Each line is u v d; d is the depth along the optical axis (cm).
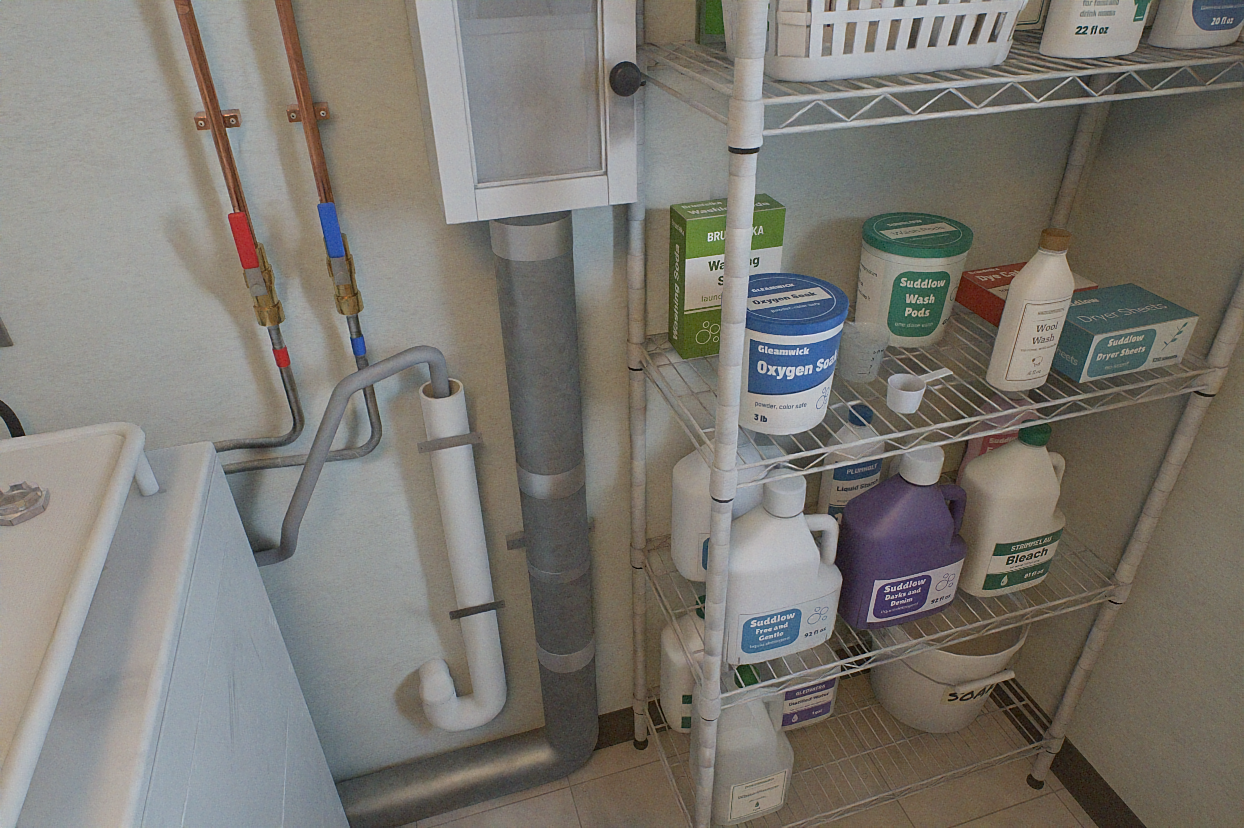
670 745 170.7
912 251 107.2
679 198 112.1
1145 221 123.0
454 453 114.0
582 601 131.5
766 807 139.1
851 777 163.7
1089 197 132.0
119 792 58.4
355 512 122.8
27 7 80.7
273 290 98.0
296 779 107.5
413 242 104.3
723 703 131.6
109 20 83.2
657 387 113.0
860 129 114.8
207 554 86.3
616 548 142.8
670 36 100.5
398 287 106.7
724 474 91.9
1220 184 111.1
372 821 143.7
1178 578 128.4
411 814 145.6
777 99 71.2
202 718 75.0
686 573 132.5
